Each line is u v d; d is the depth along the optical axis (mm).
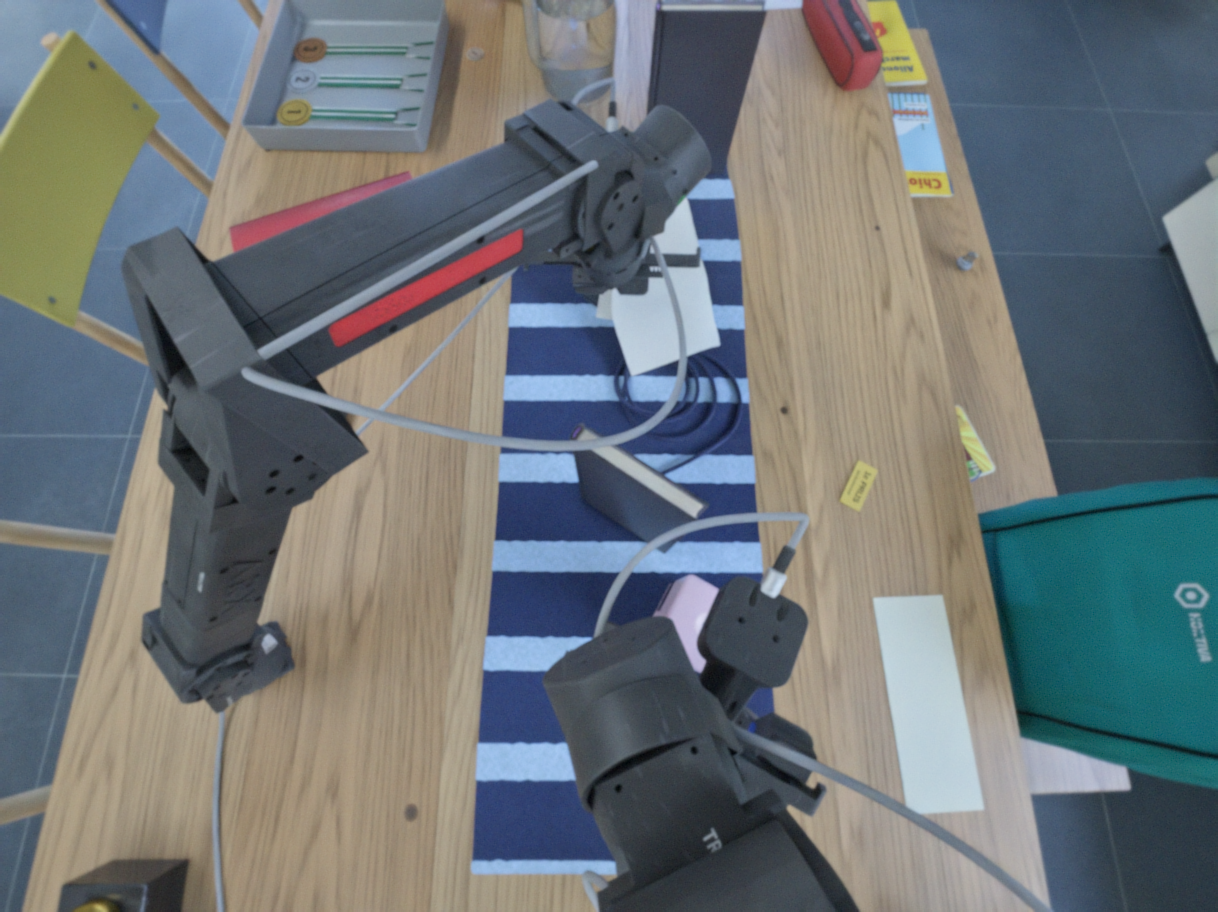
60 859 465
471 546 550
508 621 526
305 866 466
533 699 505
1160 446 1379
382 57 750
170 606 360
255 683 473
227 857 467
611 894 177
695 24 510
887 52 1165
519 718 500
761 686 266
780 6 791
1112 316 1495
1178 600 458
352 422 590
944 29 1834
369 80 732
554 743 494
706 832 180
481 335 623
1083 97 1745
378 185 652
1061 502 574
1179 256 1456
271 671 488
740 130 717
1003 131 1696
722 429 586
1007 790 486
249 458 242
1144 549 490
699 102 591
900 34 1182
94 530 1300
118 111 749
